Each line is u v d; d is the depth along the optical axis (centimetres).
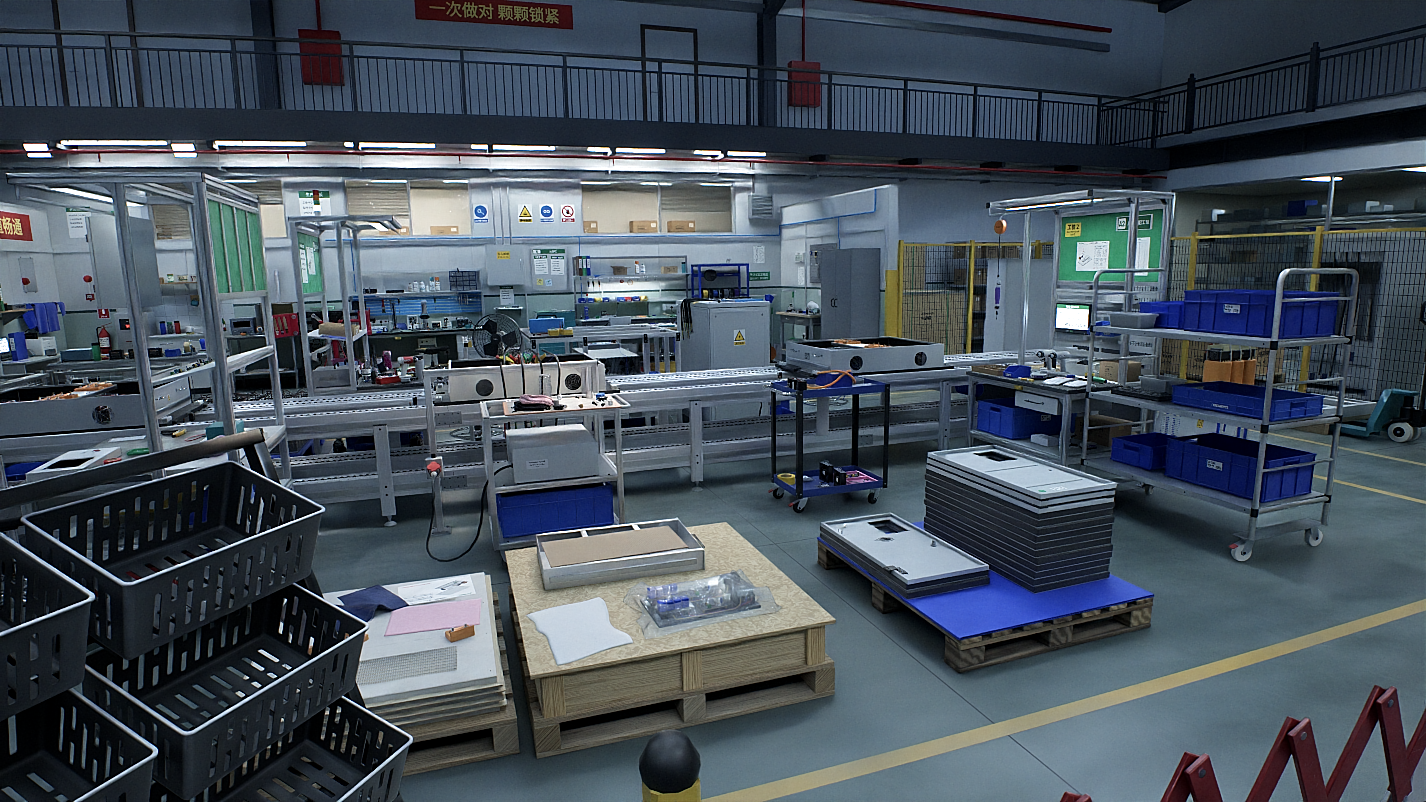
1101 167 1507.9
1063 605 306.6
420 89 1228.3
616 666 246.7
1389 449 599.1
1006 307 717.7
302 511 154.0
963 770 229.4
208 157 1034.8
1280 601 335.3
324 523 475.9
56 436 405.6
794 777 228.6
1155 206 488.7
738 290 1293.4
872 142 1290.3
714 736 250.3
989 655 294.1
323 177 1086.7
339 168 1087.0
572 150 1194.7
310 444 645.1
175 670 144.0
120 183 291.8
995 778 225.2
